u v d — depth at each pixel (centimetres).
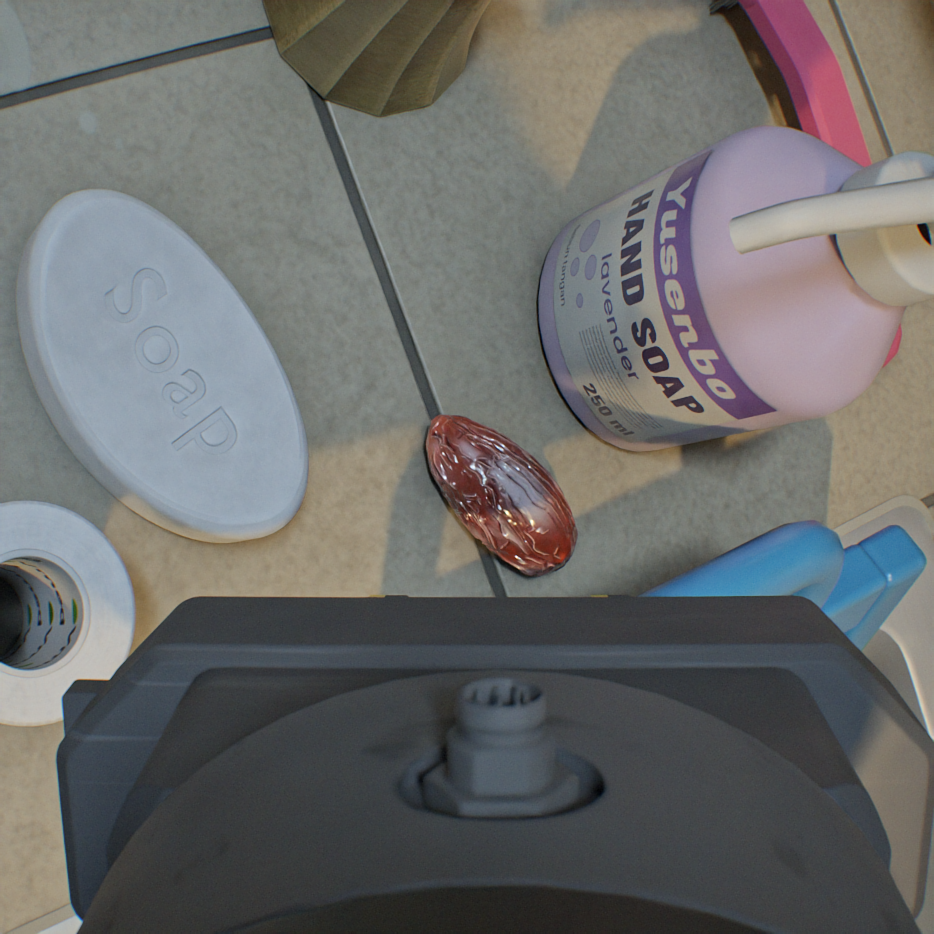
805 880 10.4
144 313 35.0
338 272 40.2
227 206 39.0
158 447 34.9
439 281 41.5
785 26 44.6
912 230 31.3
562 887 9.3
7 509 28.4
